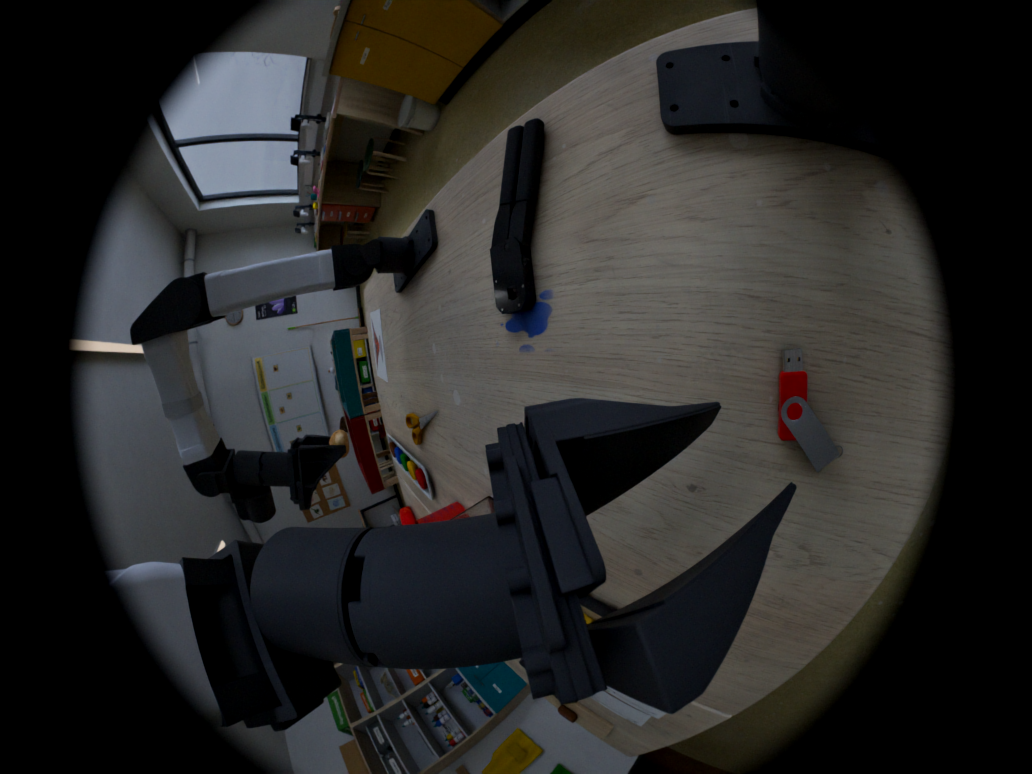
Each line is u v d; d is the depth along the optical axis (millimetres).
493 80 762
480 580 59
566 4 355
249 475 234
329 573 54
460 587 57
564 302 196
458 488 440
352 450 3611
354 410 1731
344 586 54
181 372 145
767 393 99
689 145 92
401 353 521
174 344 130
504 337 259
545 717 1177
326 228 2875
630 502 185
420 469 564
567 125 144
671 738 141
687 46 55
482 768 704
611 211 147
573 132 143
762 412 102
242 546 57
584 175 151
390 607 51
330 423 3328
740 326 106
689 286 124
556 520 54
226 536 1591
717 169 87
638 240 139
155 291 831
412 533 75
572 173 158
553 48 508
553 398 227
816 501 74
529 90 665
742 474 115
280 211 2043
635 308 154
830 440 64
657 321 145
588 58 454
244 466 231
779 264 79
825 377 69
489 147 210
